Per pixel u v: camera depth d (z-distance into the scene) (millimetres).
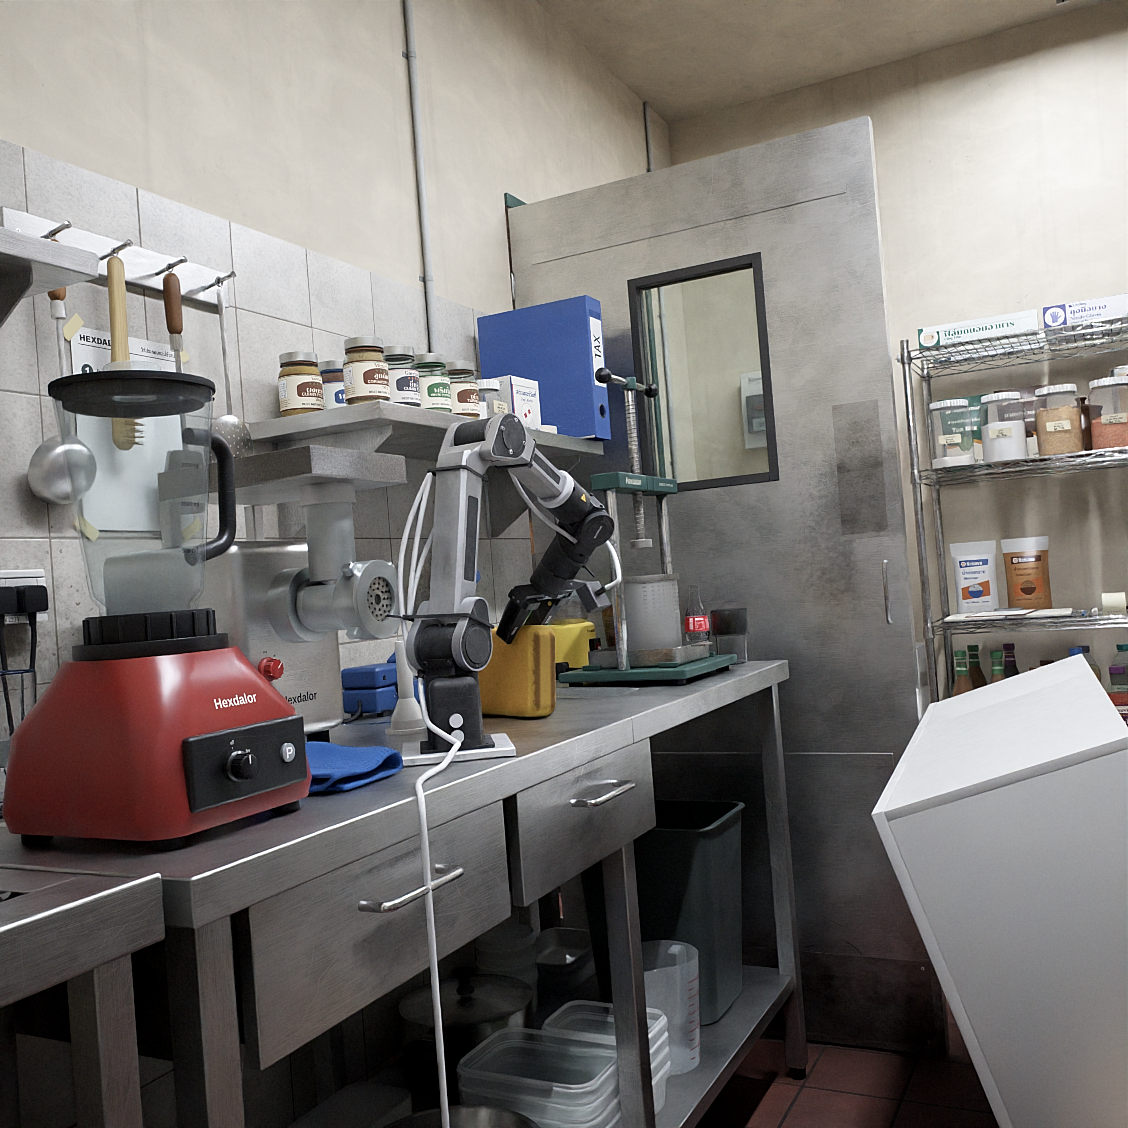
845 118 3642
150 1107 1593
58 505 1534
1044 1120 1438
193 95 1830
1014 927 1448
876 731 2387
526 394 2258
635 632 2099
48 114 1569
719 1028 2061
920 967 2353
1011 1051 1452
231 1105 877
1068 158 3339
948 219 3500
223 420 1765
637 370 2625
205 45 1864
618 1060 1588
